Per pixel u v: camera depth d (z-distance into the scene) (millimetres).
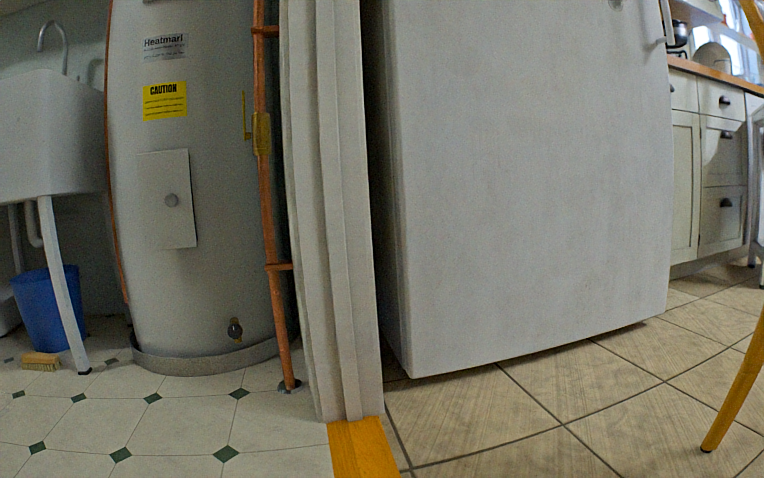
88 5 1154
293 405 791
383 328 1074
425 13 716
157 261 872
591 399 727
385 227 918
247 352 967
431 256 786
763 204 1461
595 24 819
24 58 1097
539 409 723
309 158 653
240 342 910
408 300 788
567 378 827
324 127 642
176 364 888
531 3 770
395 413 758
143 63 797
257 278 1020
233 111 927
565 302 891
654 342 925
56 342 949
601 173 871
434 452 627
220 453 612
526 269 848
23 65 1101
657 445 539
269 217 801
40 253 1238
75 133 888
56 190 804
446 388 845
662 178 933
